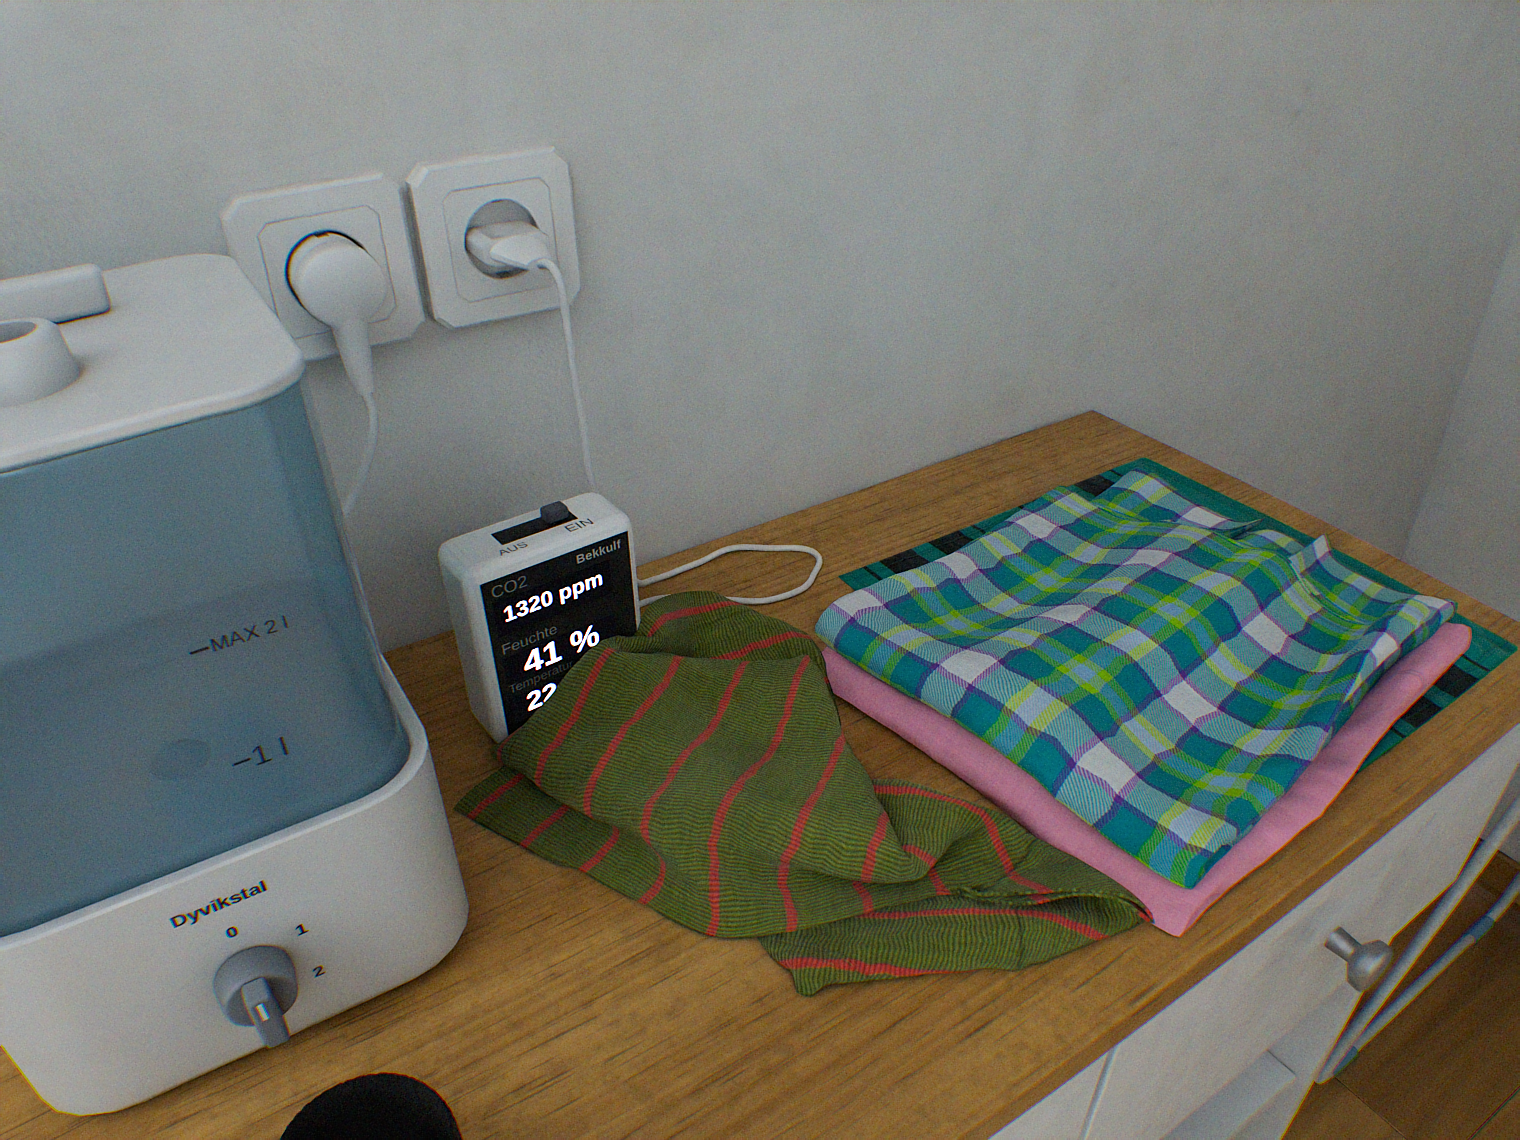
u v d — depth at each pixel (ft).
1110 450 2.675
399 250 1.657
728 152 1.931
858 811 1.512
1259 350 3.226
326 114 1.536
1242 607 1.922
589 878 1.557
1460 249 3.688
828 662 1.910
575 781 1.592
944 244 2.322
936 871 1.539
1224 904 1.508
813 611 2.107
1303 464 3.733
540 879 1.557
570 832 1.618
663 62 1.784
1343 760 1.668
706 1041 1.341
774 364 2.217
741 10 1.815
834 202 2.111
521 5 1.614
